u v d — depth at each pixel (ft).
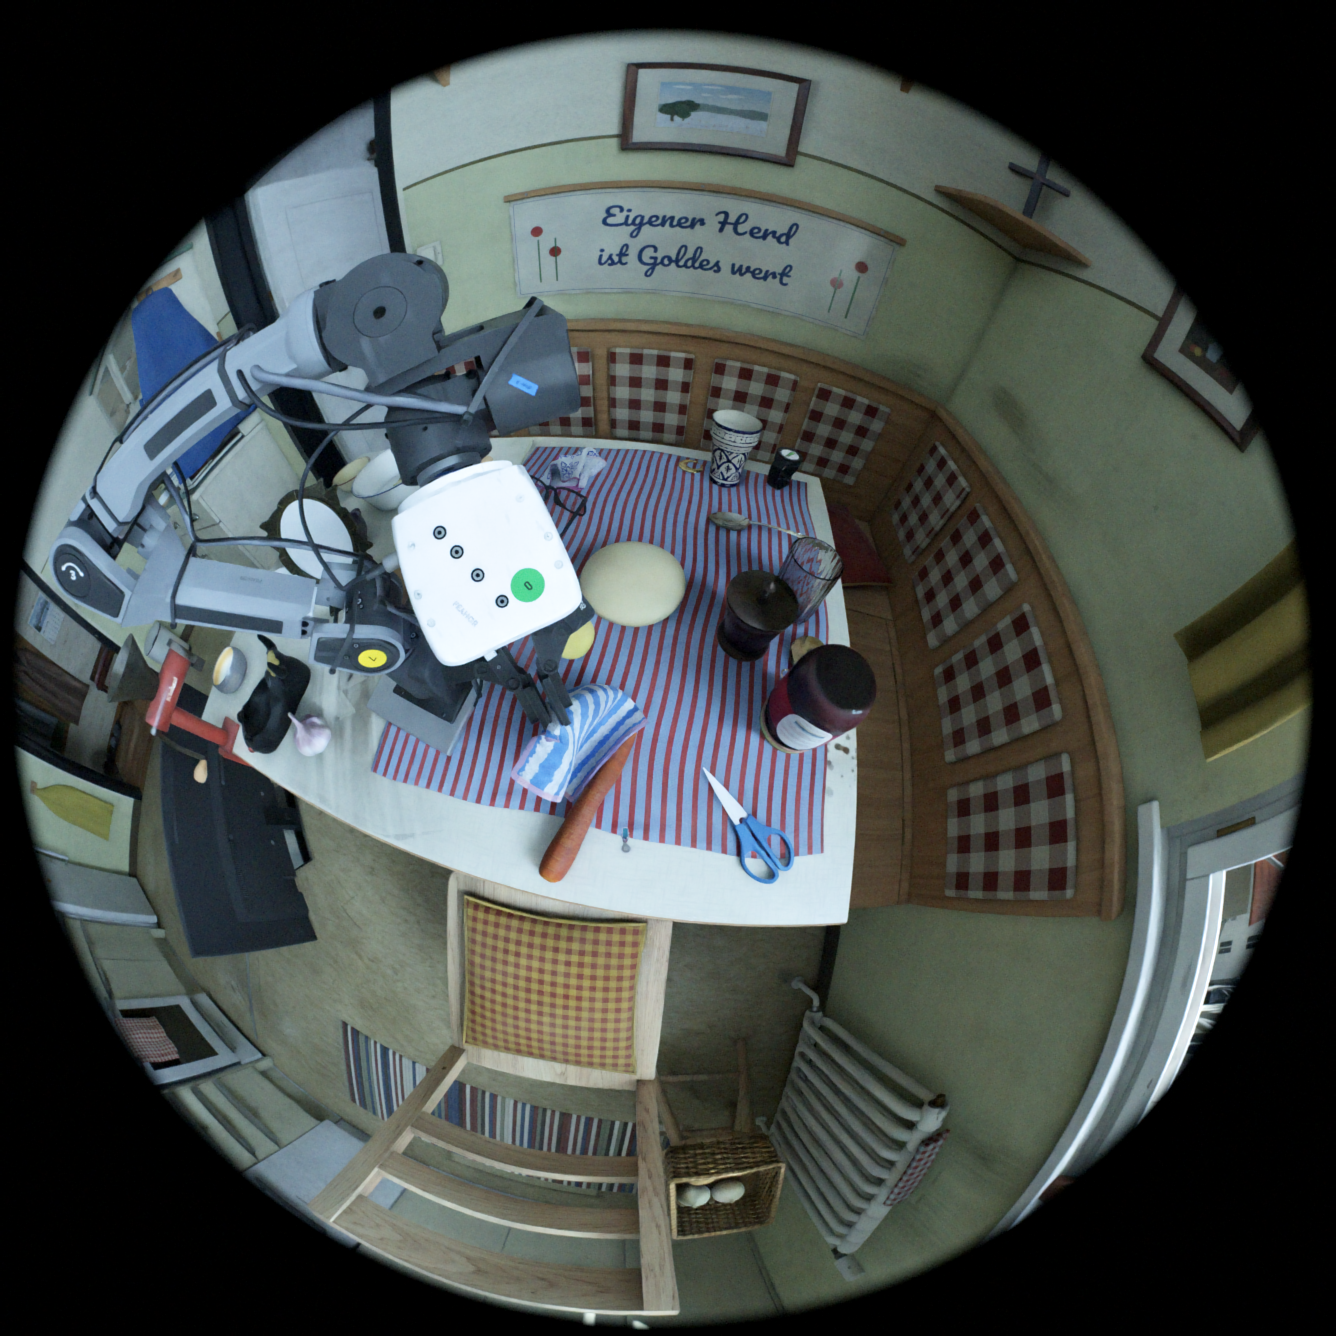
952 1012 1.146
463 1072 1.984
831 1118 1.129
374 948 2.479
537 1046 1.300
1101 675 0.921
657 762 1.203
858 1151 0.697
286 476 3.137
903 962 1.814
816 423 2.547
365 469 1.581
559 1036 1.338
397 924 2.665
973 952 1.264
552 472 1.769
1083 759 0.915
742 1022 2.570
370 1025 1.995
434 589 0.571
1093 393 0.583
